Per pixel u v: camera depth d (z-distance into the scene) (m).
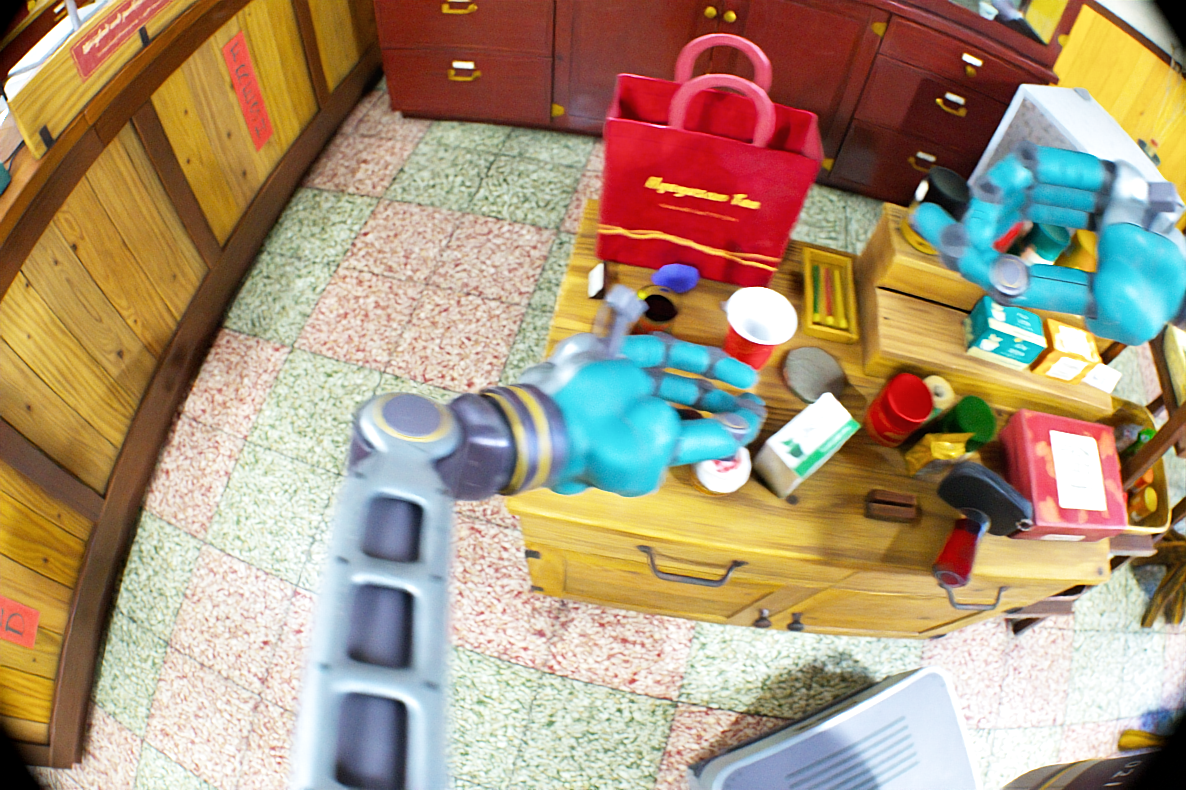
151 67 0.995
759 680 1.251
